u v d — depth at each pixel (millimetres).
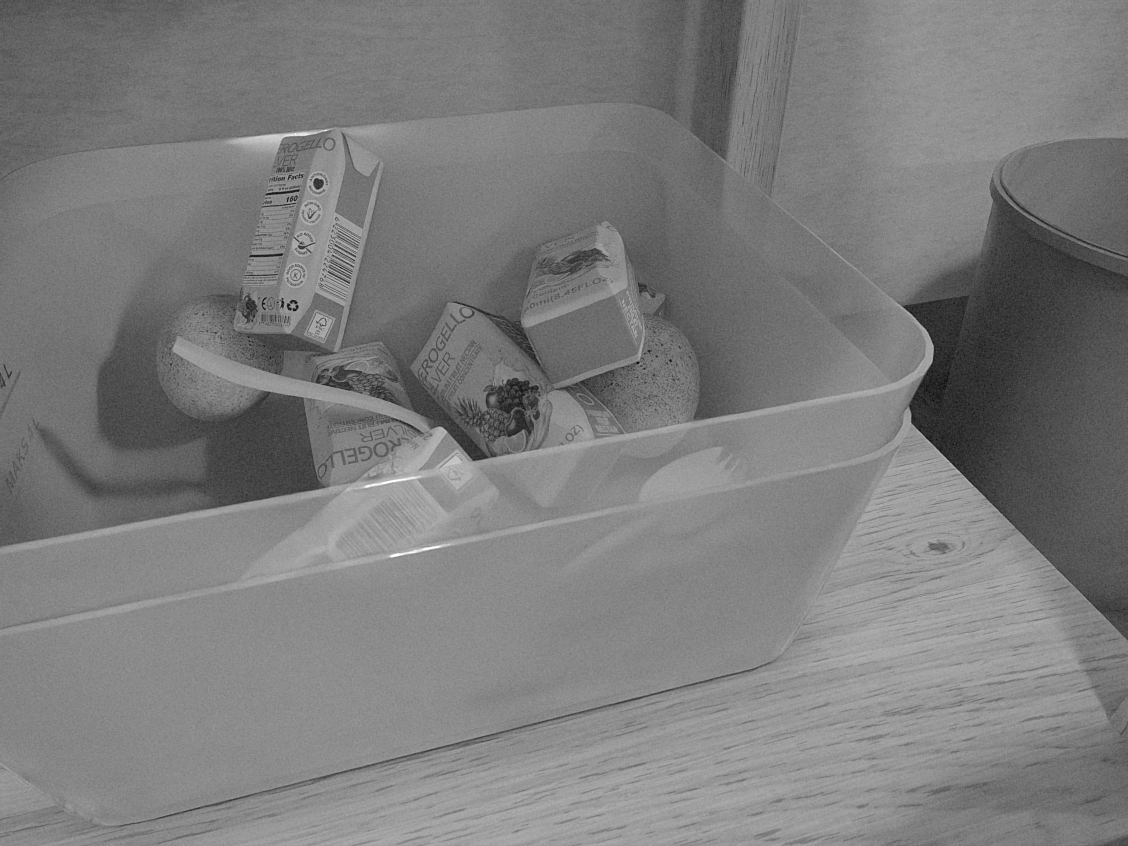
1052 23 616
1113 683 319
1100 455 505
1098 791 285
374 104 522
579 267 330
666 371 355
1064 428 511
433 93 528
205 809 283
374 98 520
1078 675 322
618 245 361
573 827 277
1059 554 565
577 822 278
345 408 349
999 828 275
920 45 598
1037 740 300
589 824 277
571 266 337
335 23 488
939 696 315
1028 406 524
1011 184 573
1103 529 538
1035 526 563
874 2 569
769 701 314
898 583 360
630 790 287
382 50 504
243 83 495
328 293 371
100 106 482
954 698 314
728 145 533
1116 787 286
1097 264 446
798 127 612
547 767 294
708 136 557
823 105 607
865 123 625
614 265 332
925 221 699
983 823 276
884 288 733
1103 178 599
